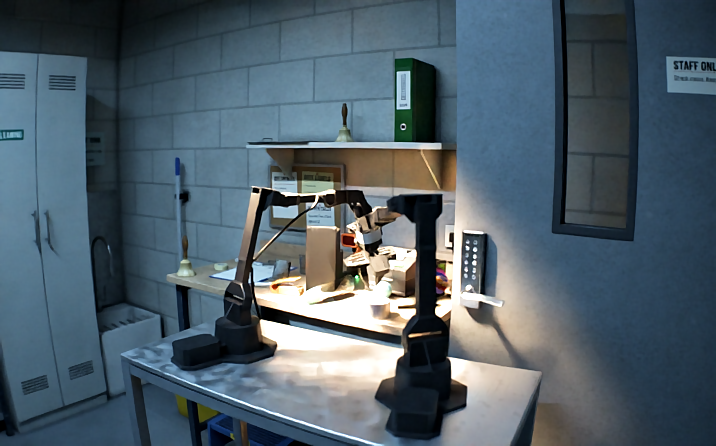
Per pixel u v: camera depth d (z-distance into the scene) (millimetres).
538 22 1213
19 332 2155
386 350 1398
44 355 2278
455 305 1452
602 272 1179
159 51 2837
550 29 1196
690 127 1007
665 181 1060
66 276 2394
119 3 3010
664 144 1053
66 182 2365
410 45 2003
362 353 1377
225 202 2641
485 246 1378
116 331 2730
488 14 1297
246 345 1329
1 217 2061
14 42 2421
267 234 2506
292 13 2295
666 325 1079
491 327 1386
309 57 2269
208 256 2756
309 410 1054
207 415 2454
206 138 2674
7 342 2094
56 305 2344
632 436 1138
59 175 2326
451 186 1979
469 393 1125
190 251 2836
